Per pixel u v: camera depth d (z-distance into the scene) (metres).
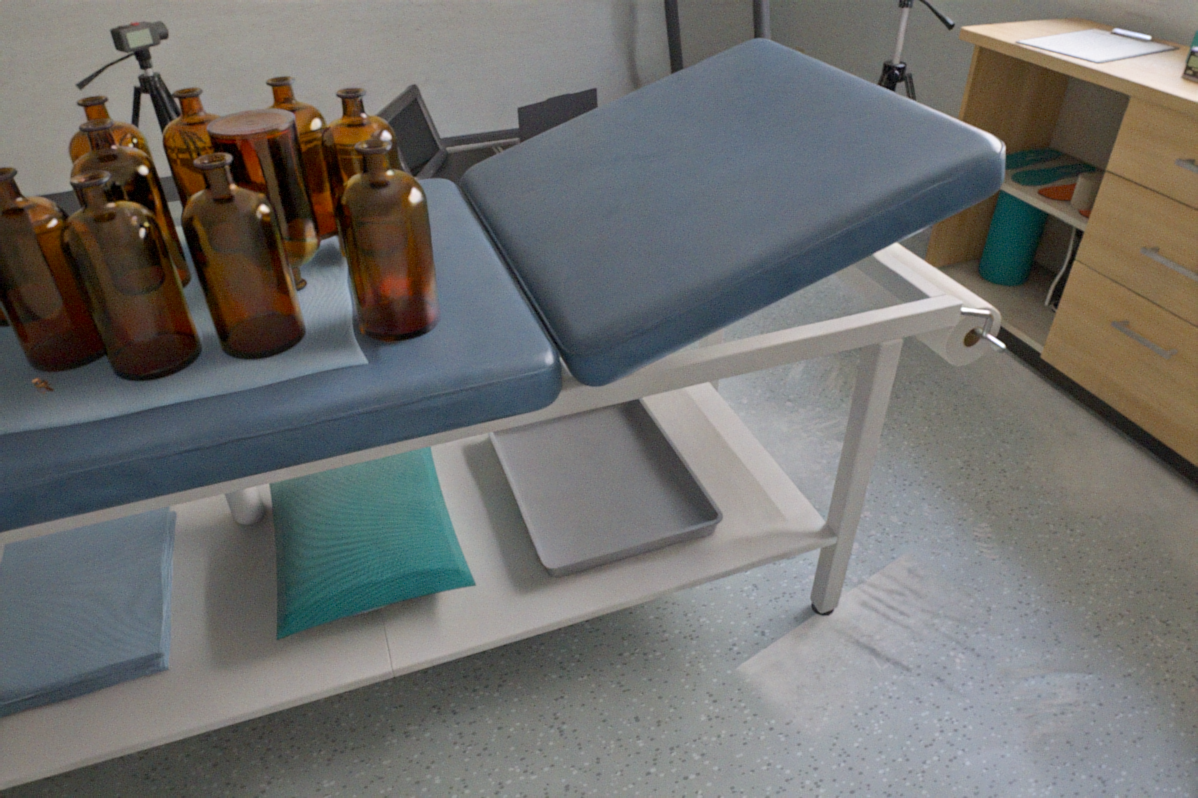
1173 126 1.608
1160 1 1.954
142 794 1.256
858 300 2.484
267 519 1.444
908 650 1.457
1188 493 1.769
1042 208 2.004
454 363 0.926
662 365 1.058
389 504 1.339
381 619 1.263
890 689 1.393
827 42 3.245
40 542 1.342
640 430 1.631
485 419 0.943
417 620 1.260
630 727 1.345
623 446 1.592
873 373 1.195
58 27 2.774
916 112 1.093
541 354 0.944
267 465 0.874
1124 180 1.739
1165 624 1.487
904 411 2.030
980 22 2.500
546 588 1.309
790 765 1.285
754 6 2.602
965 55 2.588
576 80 3.526
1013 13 2.376
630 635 1.496
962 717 1.346
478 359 0.932
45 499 0.804
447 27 3.225
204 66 3.003
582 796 1.250
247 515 1.410
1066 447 1.906
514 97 3.474
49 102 2.889
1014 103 2.200
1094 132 2.183
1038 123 2.270
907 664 1.433
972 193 1.007
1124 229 1.765
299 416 0.864
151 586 1.260
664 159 1.208
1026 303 2.262
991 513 1.734
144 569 1.289
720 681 1.413
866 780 1.262
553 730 1.342
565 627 1.513
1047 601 1.538
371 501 1.343
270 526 1.430
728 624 1.512
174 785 1.268
